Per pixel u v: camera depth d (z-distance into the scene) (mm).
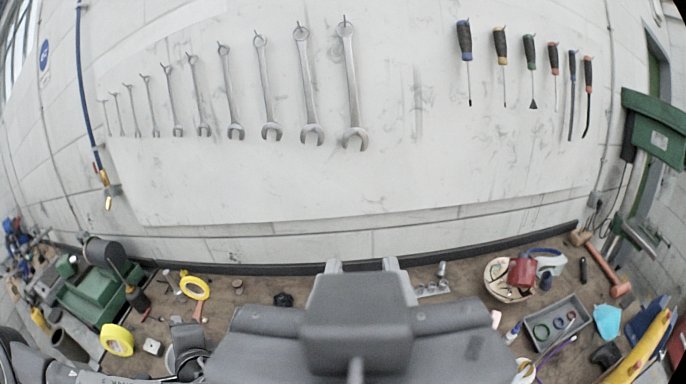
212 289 741
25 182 694
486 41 438
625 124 467
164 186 643
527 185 613
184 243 775
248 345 71
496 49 419
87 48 418
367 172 610
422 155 584
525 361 291
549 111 498
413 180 617
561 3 336
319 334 54
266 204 660
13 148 552
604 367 175
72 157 613
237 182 631
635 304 238
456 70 482
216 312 646
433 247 748
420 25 439
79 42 366
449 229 714
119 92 496
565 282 506
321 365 55
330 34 460
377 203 650
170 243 781
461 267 716
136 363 411
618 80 391
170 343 512
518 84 477
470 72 480
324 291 74
